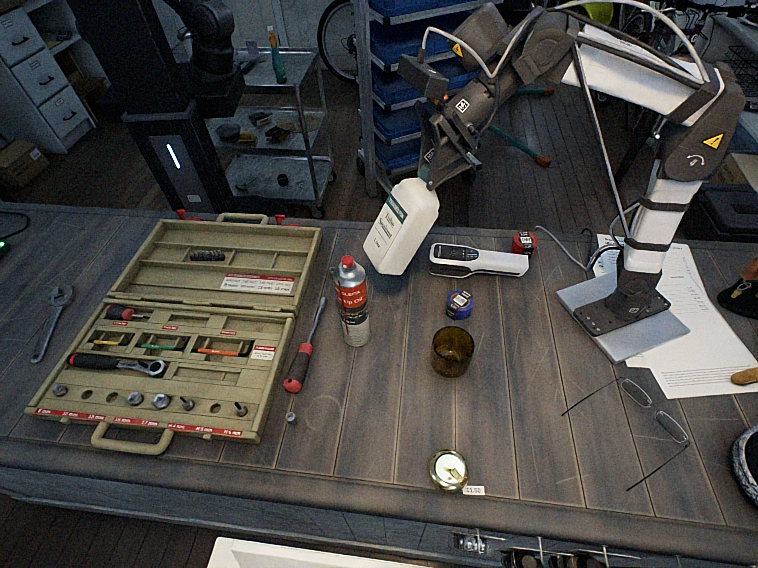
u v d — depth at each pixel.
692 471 0.650
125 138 3.125
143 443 0.677
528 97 3.325
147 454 0.702
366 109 2.073
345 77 3.561
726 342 0.798
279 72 1.799
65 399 0.738
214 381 0.751
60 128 2.922
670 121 0.582
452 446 0.689
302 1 3.420
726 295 0.859
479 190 2.549
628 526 0.604
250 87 1.806
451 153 0.614
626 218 2.331
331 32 3.578
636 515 0.616
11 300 0.937
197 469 0.679
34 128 2.864
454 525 0.630
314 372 0.789
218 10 1.311
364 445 0.695
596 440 0.687
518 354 0.799
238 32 3.682
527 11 4.458
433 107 0.578
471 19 0.526
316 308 0.891
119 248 1.039
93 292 0.944
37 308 0.919
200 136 1.403
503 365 0.784
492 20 0.520
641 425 0.700
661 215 0.632
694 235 1.112
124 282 0.927
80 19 1.113
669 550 0.588
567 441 0.687
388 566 0.343
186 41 3.778
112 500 1.213
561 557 0.748
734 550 0.581
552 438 0.691
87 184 2.743
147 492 1.007
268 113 2.284
